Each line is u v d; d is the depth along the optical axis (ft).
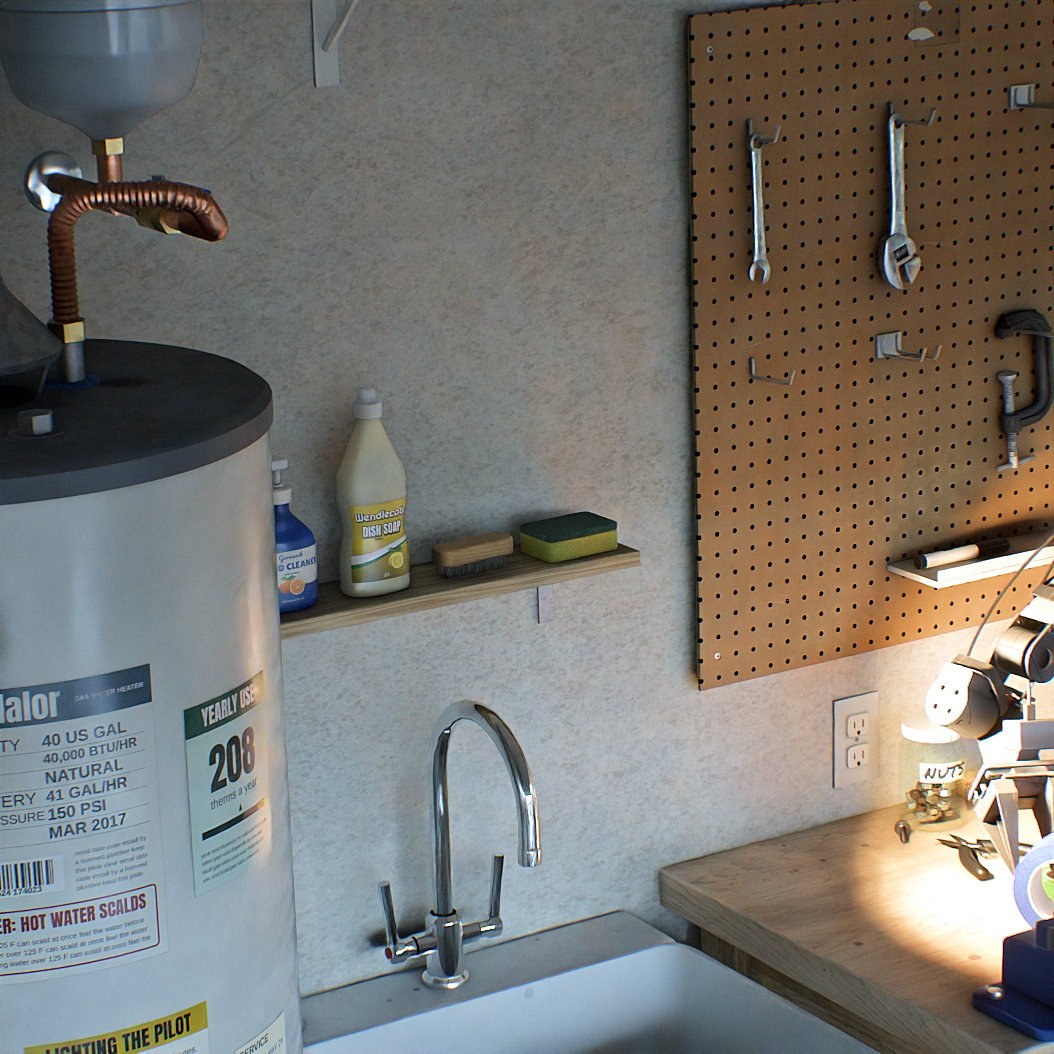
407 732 11.207
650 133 11.211
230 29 10.218
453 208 10.831
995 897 11.566
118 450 8.108
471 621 11.253
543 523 11.139
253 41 10.273
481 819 11.470
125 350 9.346
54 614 8.096
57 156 9.961
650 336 11.407
